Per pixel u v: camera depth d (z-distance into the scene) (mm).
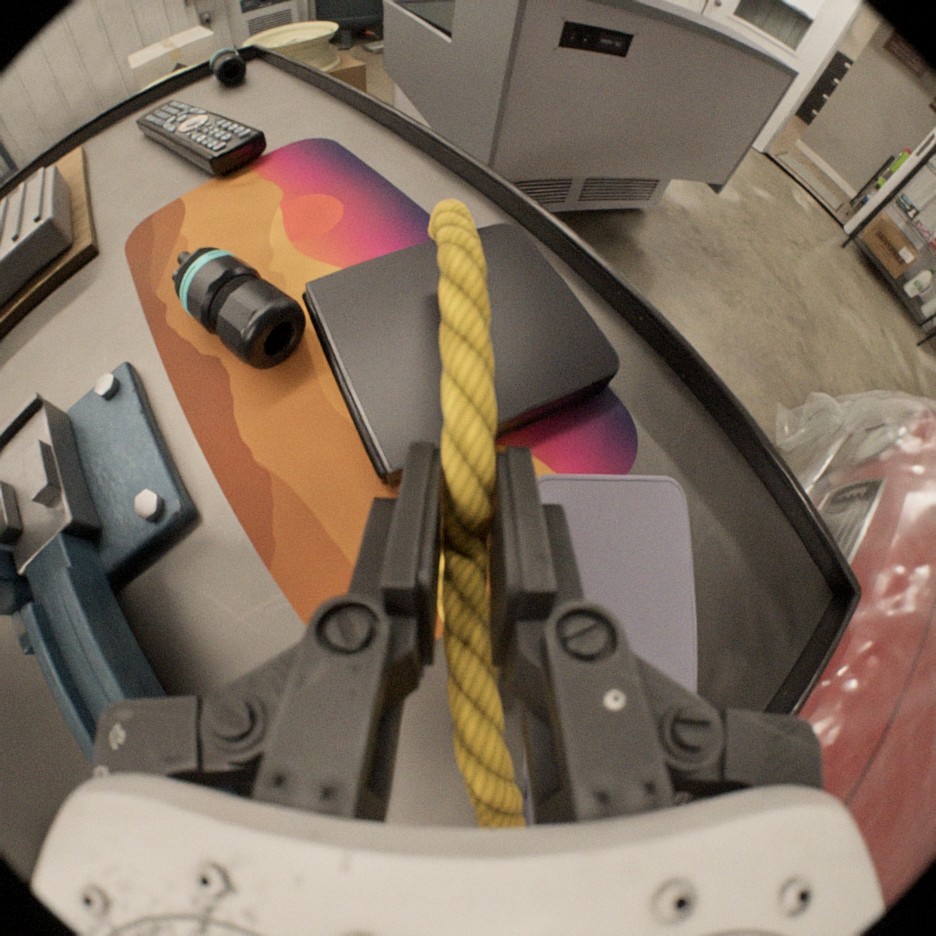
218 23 1528
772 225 1802
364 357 165
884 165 1828
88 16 793
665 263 1483
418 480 76
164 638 140
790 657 167
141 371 175
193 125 217
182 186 223
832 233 2000
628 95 746
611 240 1479
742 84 707
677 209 1648
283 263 201
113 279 191
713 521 186
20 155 1218
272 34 1039
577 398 182
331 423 176
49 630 100
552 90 706
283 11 1552
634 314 210
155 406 170
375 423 157
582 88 711
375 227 216
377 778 53
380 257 183
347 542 161
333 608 56
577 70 658
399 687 60
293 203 218
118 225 207
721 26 636
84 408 153
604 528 165
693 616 158
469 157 223
